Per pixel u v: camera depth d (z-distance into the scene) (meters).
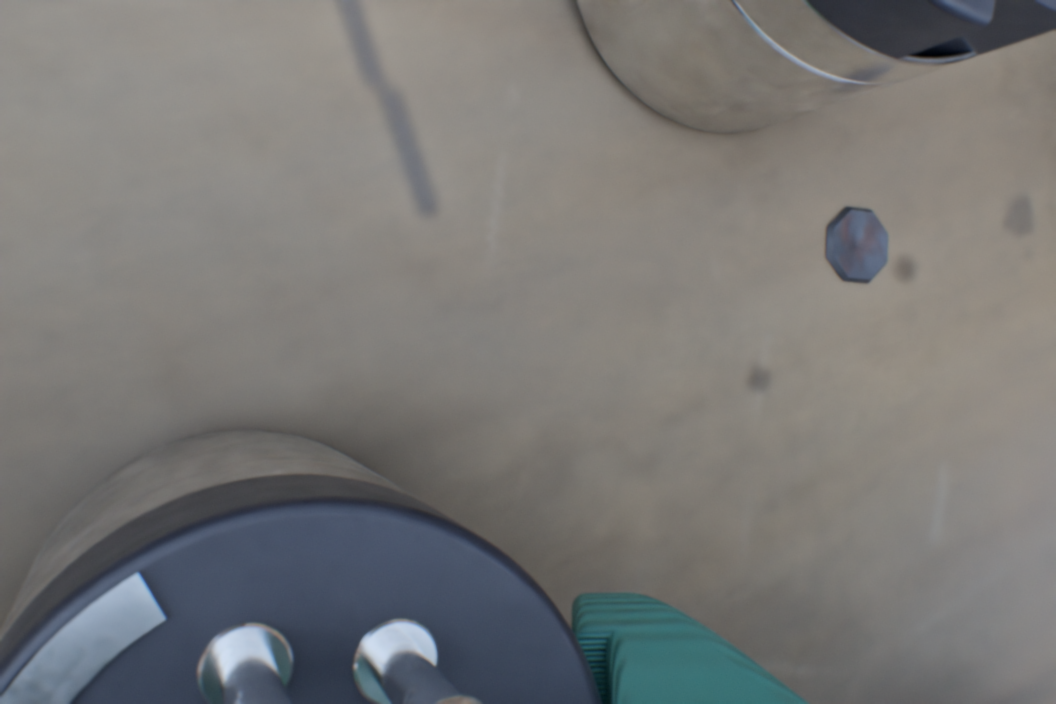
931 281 0.108
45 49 0.074
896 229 0.106
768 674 0.053
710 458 0.096
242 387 0.079
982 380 0.110
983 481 0.110
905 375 0.106
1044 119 0.115
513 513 0.088
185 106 0.078
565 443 0.090
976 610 0.109
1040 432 0.114
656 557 0.094
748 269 0.098
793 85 0.079
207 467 0.058
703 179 0.097
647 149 0.094
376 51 0.084
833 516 0.102
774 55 0.075
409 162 0.085
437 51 0.086
